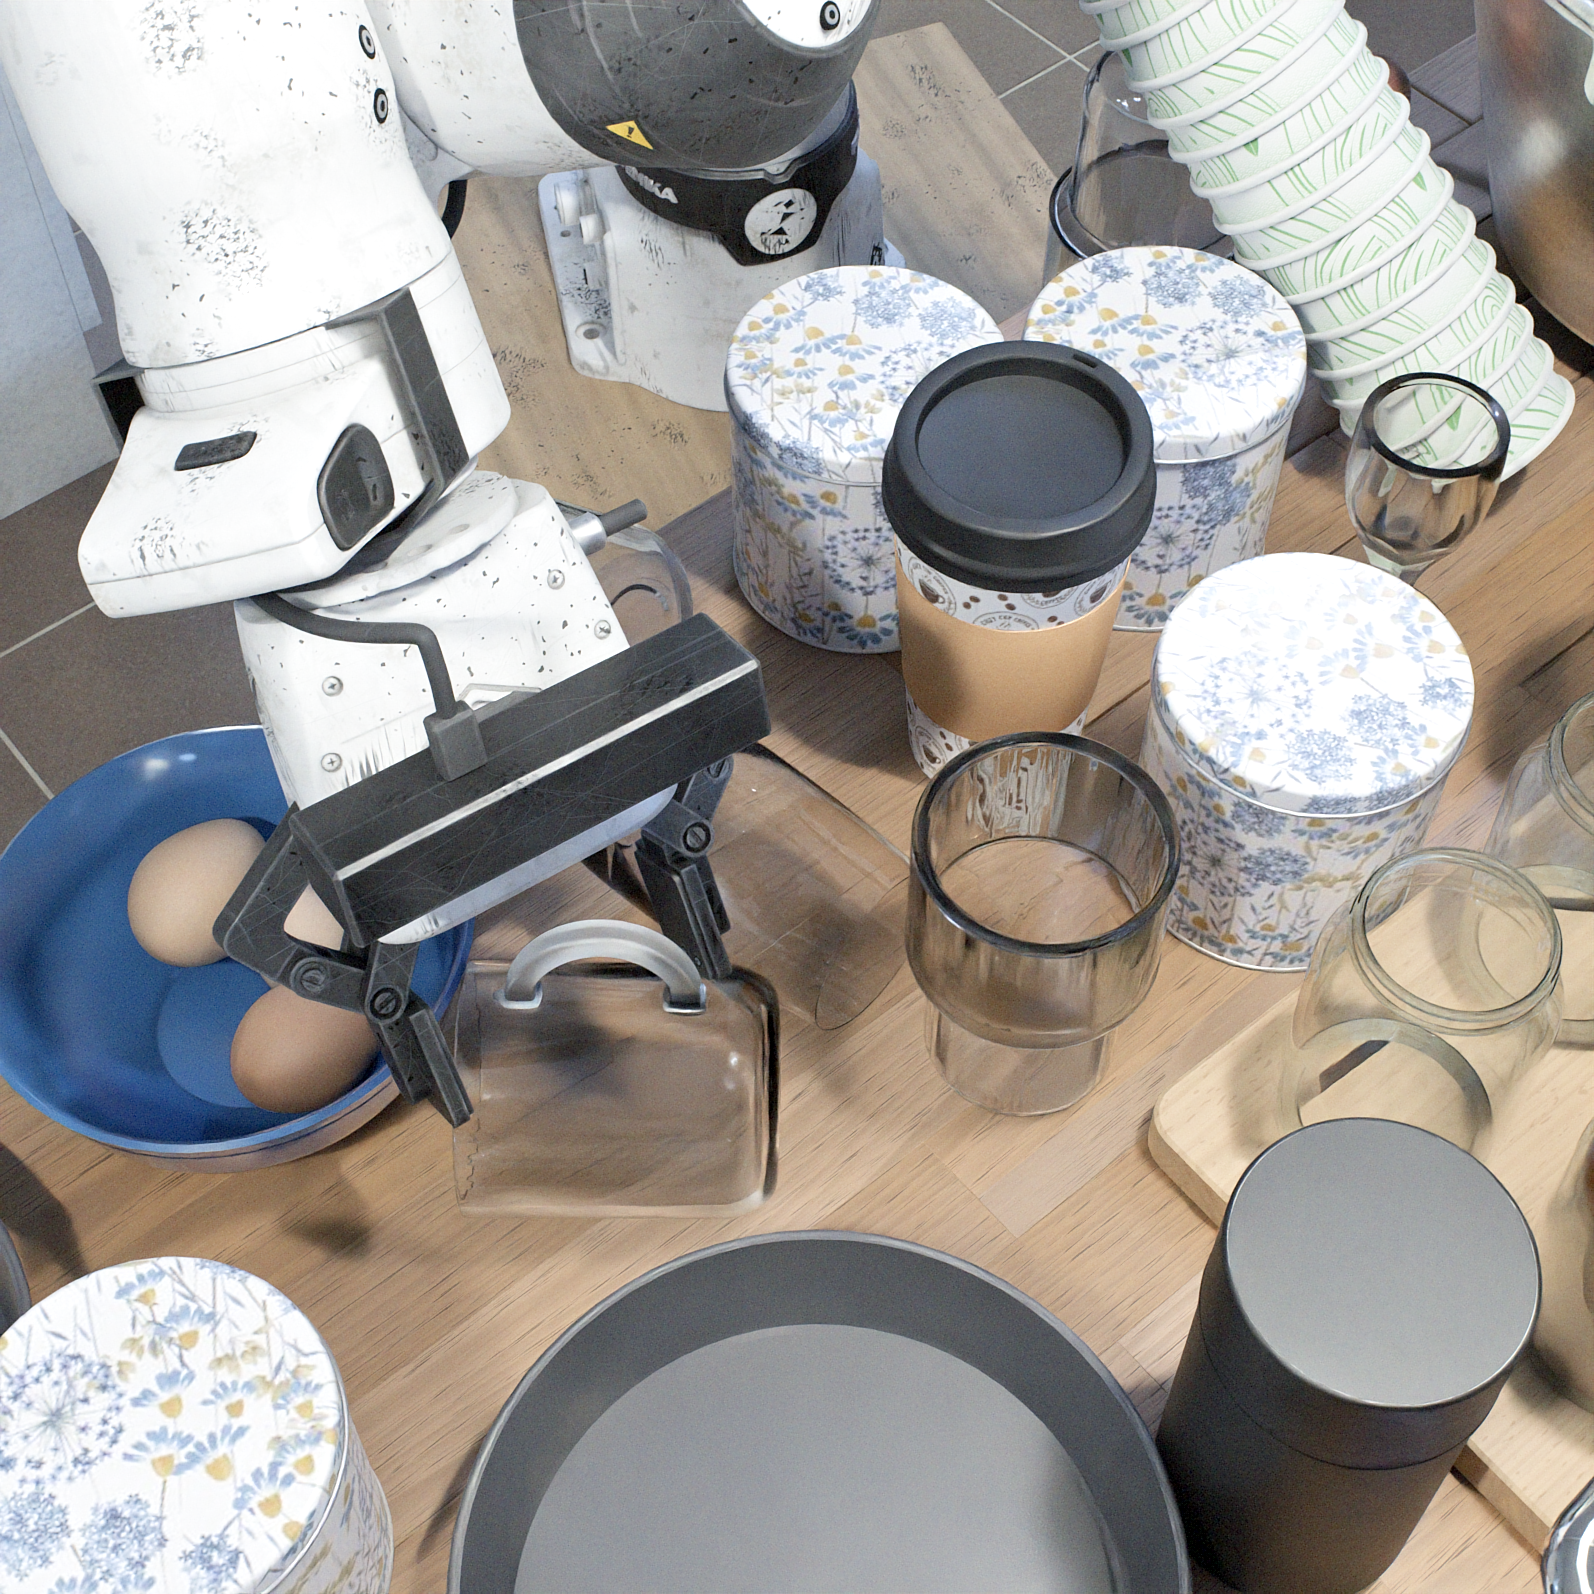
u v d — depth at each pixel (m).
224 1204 0.758
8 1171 0.765
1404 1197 0.592
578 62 0.549
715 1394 0.715
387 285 0.573
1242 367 0.833
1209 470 0.827
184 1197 0.759
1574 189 0.883
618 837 0.662
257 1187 0.761
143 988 0.791
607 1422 0.713
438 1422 0.715
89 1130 0.699
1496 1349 0.568
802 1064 0.786
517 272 1.265
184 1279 0.632
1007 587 0.734
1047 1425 0.711
